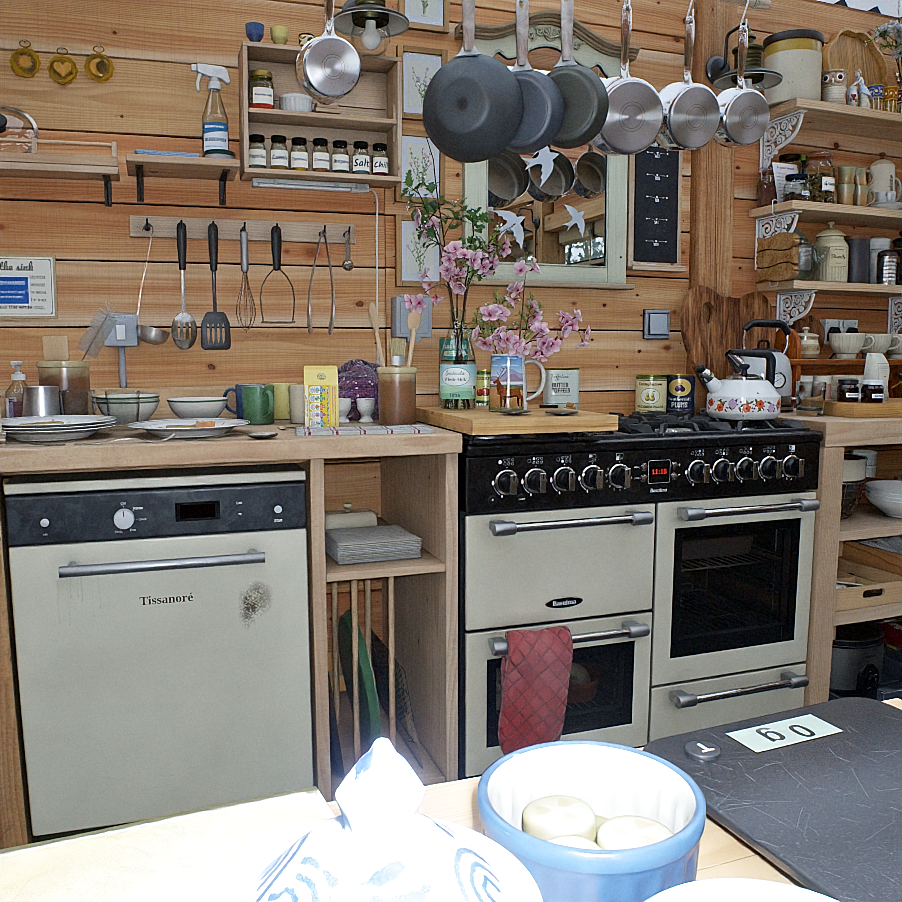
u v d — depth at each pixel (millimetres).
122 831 360
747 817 366
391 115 2326
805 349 2746
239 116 2234
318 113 2206
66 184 2129
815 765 412
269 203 2300
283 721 1865
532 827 348
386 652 2174
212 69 2146
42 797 1714
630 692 2121
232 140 2268
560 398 2534
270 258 2318
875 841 345
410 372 2078
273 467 1872
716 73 2628
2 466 1591
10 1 2037
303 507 1823
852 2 2836
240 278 2298
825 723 458
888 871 324
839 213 2683
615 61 2553
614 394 2715
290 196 2316
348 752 2129
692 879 317
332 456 1799
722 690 2159
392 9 2123
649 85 2084
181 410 2112
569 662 1950
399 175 2290
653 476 2063
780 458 2185
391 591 2043
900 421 2293
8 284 2100
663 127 2164
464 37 1972
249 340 2325
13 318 2115
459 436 1887
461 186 2472
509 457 1933
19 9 2046
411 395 2091
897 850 338
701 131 2176
